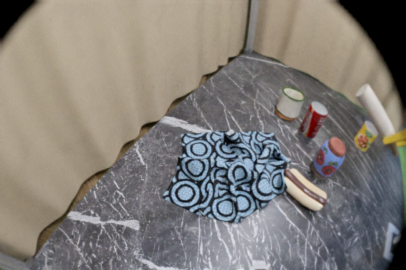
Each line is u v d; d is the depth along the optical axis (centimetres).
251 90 75.1
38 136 33.9
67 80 31.5
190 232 46.0
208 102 70.4
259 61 90.4
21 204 35.0
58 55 26.5
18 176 31.0
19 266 32.3
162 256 42.9
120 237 45.2
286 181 47.7
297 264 39.9
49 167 39.4
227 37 74.2
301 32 70.7
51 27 21.6
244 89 75.3
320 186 51.2
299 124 65.0
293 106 60.2
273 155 53.4
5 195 30.0
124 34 38.6
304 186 47.2
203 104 69.8
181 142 60.4
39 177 37.1
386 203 45.4
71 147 43.5
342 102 75.5
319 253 40.7
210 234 45.6
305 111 69.2
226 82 77.8
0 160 25.6
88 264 41.0
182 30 50.9
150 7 36.5
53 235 44.4
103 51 35.8
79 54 31.4
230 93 73.5
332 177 52.7
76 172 49.6
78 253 42.4
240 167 48.3
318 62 78.3
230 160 56.3
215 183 49.0
